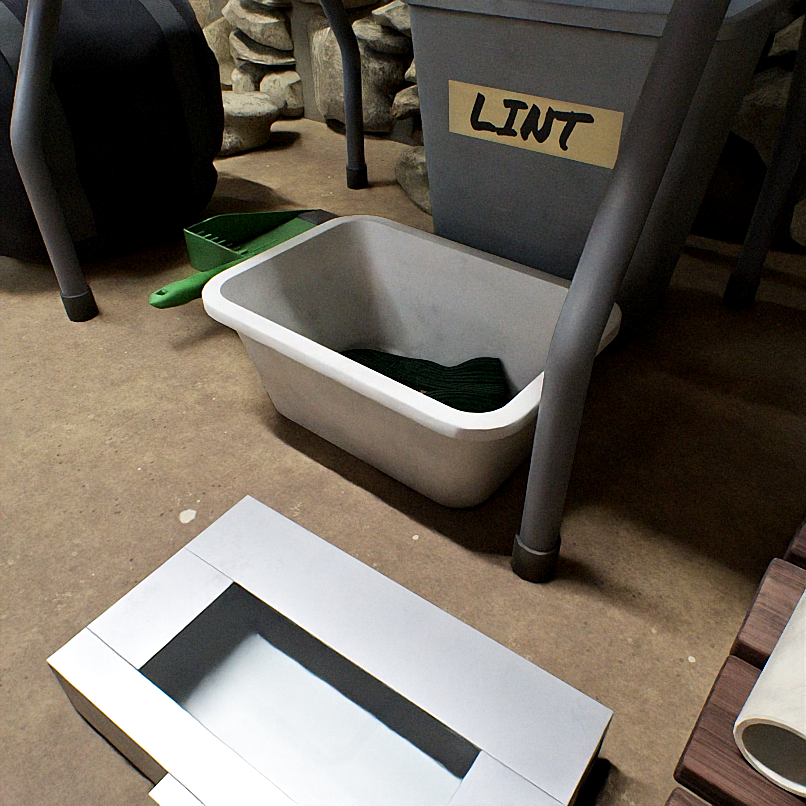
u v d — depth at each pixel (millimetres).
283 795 321
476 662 373
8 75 650
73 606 462
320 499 537
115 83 731
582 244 621
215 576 417
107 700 357
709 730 306
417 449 493
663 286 706
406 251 632
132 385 650
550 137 578
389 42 1050
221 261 779
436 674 367
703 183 637
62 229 679
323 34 1130
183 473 559
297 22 1194
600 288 352
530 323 579
